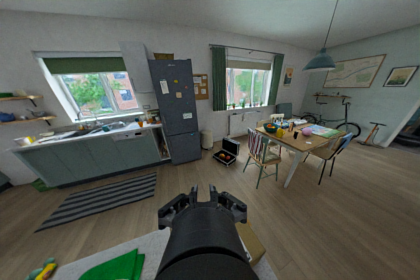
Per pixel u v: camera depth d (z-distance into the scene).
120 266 0.275
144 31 1.551
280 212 1.163
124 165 1.745
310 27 1.835
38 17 1.114
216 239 0.068
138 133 1.632
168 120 1.637
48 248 0.898
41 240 0.953
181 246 0.065
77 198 1.406
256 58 2.461
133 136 1.621
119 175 1.839
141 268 0.275
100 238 0.985
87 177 1.587
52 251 0.880
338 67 2.679
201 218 0.088
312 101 3.459
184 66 1.418
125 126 1.732
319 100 3.265
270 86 2.809
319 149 1.558
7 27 1.052
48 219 1.134
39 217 1.162
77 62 1.449
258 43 2.298
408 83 1.809
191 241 0.067
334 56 2.706
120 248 0.318
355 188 1.342
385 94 2.083
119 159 1.675
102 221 1.135
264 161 1.355
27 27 1.110
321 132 1.445
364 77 2.301
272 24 1.765
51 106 1.473
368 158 1.892
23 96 1.203
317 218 1.065
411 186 1.281
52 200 1.380
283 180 1.585
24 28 1.104
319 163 1.725
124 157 1.694
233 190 1.490
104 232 1.034
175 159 1.966
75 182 1.599
